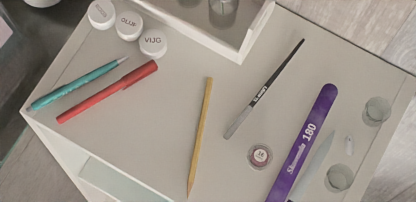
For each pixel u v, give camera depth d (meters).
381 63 0.912
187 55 0.910
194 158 0.864
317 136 0.882
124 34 0.895
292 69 0.907
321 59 0.912
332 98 0.893
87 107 0.880
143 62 0.906
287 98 0.896
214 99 0.894
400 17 0.809
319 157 0.871
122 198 1.207
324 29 0.930
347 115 0.891
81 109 0.877
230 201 0.857
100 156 0.870
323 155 0.872
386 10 0.811
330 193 0.862
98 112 0.886
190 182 0.856
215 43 0.887
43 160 1.098
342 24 0.893
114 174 1.219
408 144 1.114
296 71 0.907
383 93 0.900
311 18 0.922
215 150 0.875
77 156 1.158
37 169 1.094
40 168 1.105
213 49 0.909
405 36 0.839
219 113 0.888
